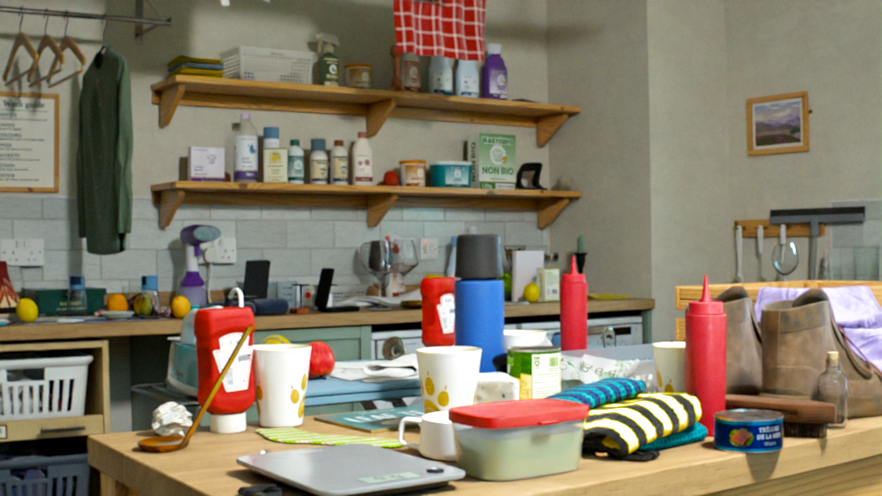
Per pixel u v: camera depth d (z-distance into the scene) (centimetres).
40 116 364.7
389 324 406.0
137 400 375.9
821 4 420.4
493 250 170.7
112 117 334.2
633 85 443.2
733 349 159.4
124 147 328.2
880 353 167.1
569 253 476.0
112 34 379.7
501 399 150.2
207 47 399.6
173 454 132.7
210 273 394.4
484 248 170.1
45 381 308.9
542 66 486.1
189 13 395.7
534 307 398.5
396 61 419.9
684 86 447.4
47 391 309.4
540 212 479.2
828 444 138.4
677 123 444.7
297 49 419.9
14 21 360.4
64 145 370.0
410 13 353.0
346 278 430.6
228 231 403.6
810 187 426.4
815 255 418.6
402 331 373.3
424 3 358.6
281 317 343.2
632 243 444.2
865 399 152.4
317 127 424.4
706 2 456.0
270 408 152.2
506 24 475.5
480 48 367.5
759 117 446.6
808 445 136.1
